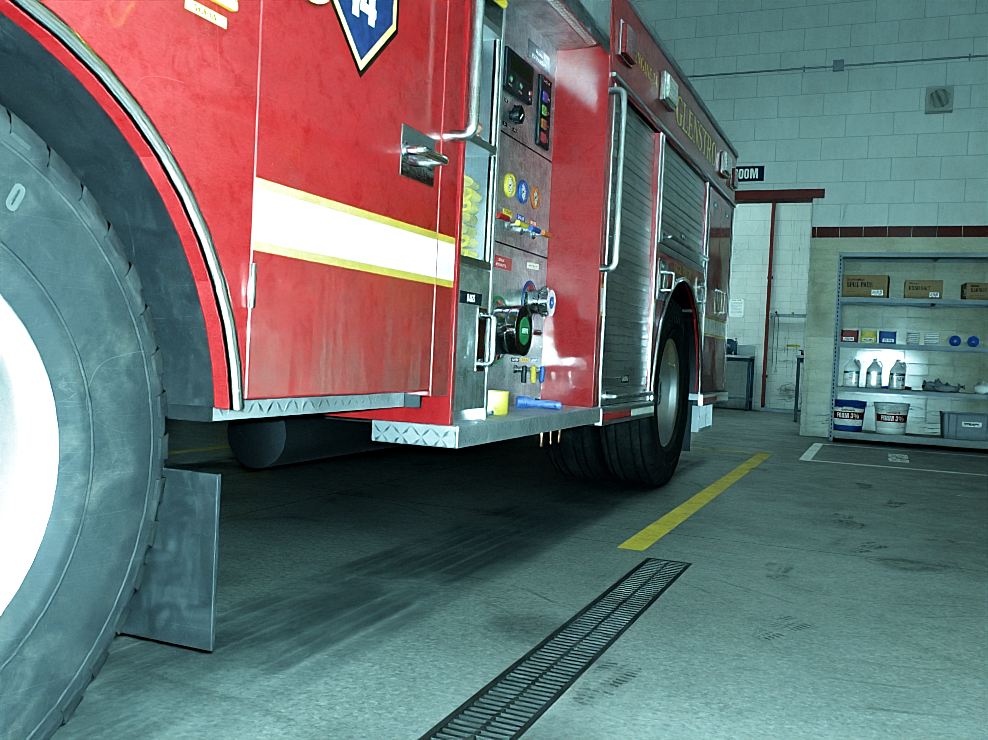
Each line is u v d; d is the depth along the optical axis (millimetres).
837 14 9210
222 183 1577
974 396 8317
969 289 8385
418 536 3450
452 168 2392
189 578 1679
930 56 8890
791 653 2260
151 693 1817
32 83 1367
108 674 1907
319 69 1822
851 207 9173
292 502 4051
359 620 2363
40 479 1341
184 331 1630
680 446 5425
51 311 1306
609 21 3606
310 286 1834
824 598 2812
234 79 1591
